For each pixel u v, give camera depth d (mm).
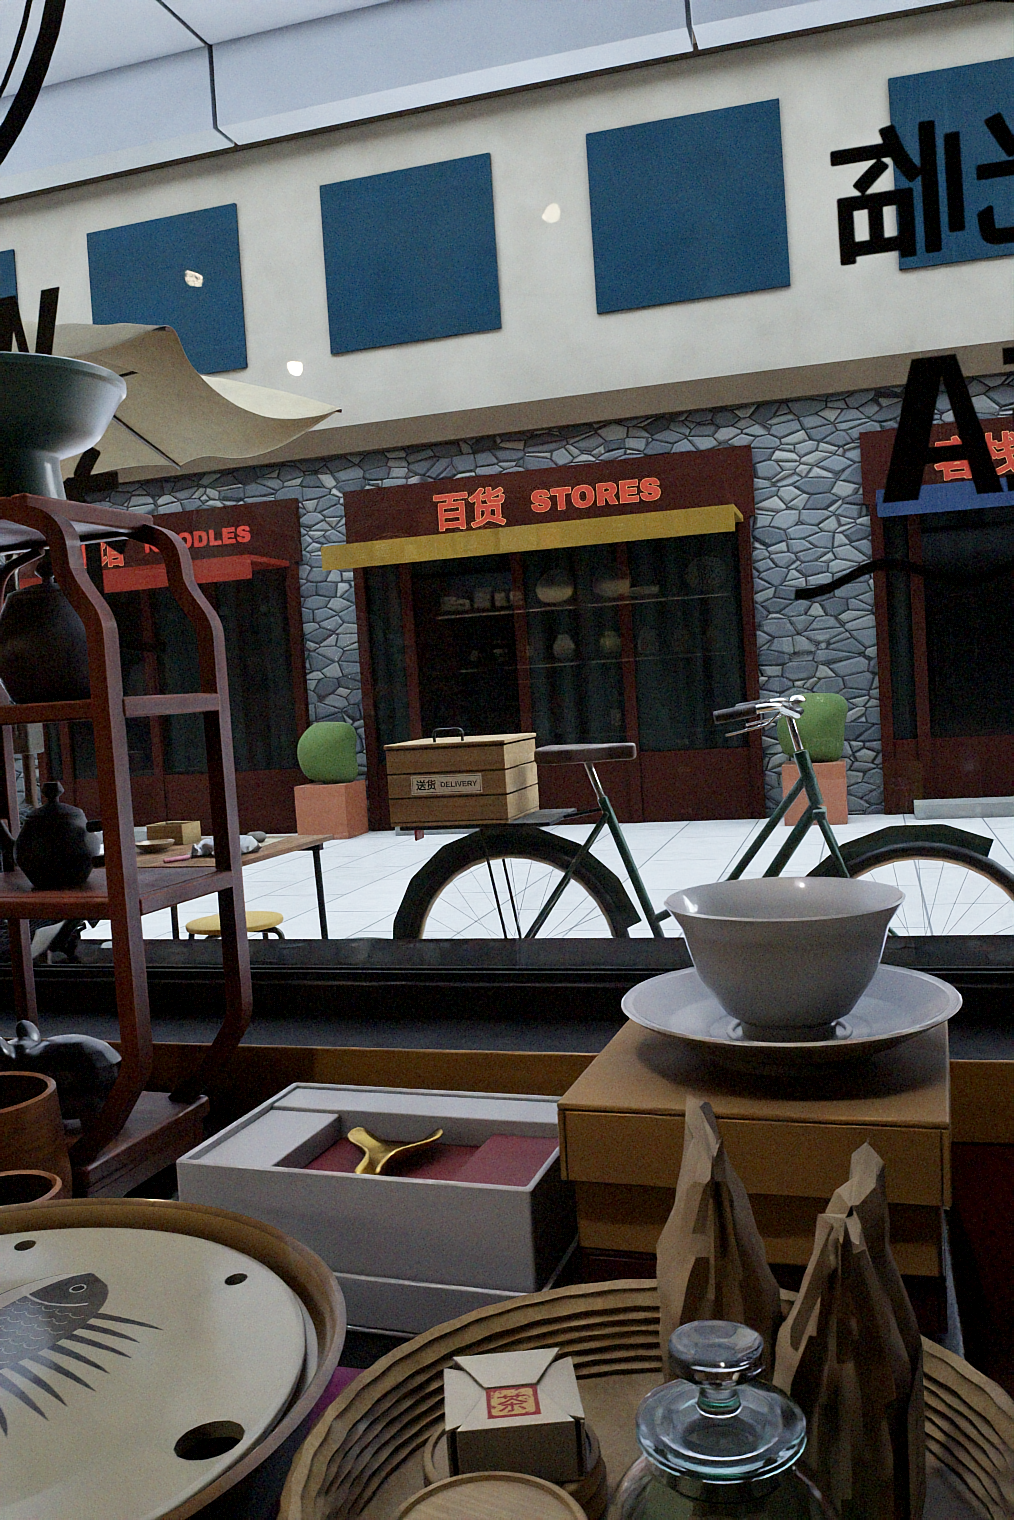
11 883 671
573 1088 487
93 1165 608
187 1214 466
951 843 3119
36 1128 555
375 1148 561
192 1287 418
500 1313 384
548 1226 491
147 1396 354
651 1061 515
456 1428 321
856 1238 286
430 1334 371
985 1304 652
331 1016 828
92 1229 466
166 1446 327
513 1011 795
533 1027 770
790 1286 452
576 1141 470
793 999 481
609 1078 496
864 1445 274
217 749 671
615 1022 769
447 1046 741
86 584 586
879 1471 275
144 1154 653
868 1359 278
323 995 833
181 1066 782
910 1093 455
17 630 624
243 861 3155
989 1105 644
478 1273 482
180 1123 678
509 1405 326
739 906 552
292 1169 508
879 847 3170
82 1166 605
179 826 3591
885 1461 275
